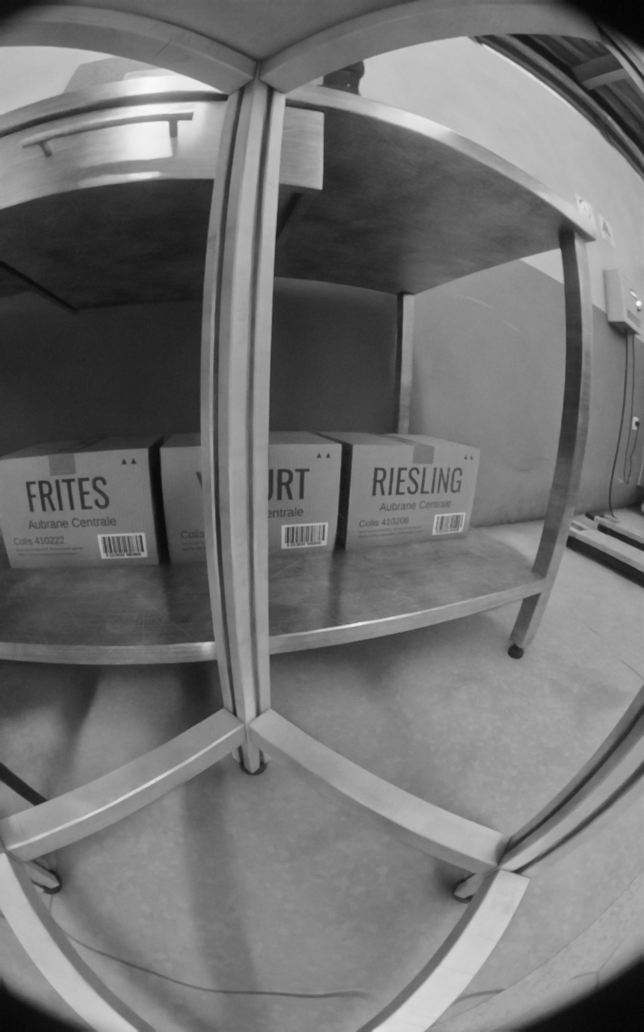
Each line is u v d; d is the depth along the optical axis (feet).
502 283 3.532
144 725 1.471
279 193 0.925
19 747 1.096
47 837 0.508
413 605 1.565
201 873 0.768
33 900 0.278
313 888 0.742
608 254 3.851
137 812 0.984
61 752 1.168
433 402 3.773
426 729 1.521
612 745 0.388
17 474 1.500
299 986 0.306
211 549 0.967
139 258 1.412
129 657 1.204
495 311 3.627
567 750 1.178
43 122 0.462
